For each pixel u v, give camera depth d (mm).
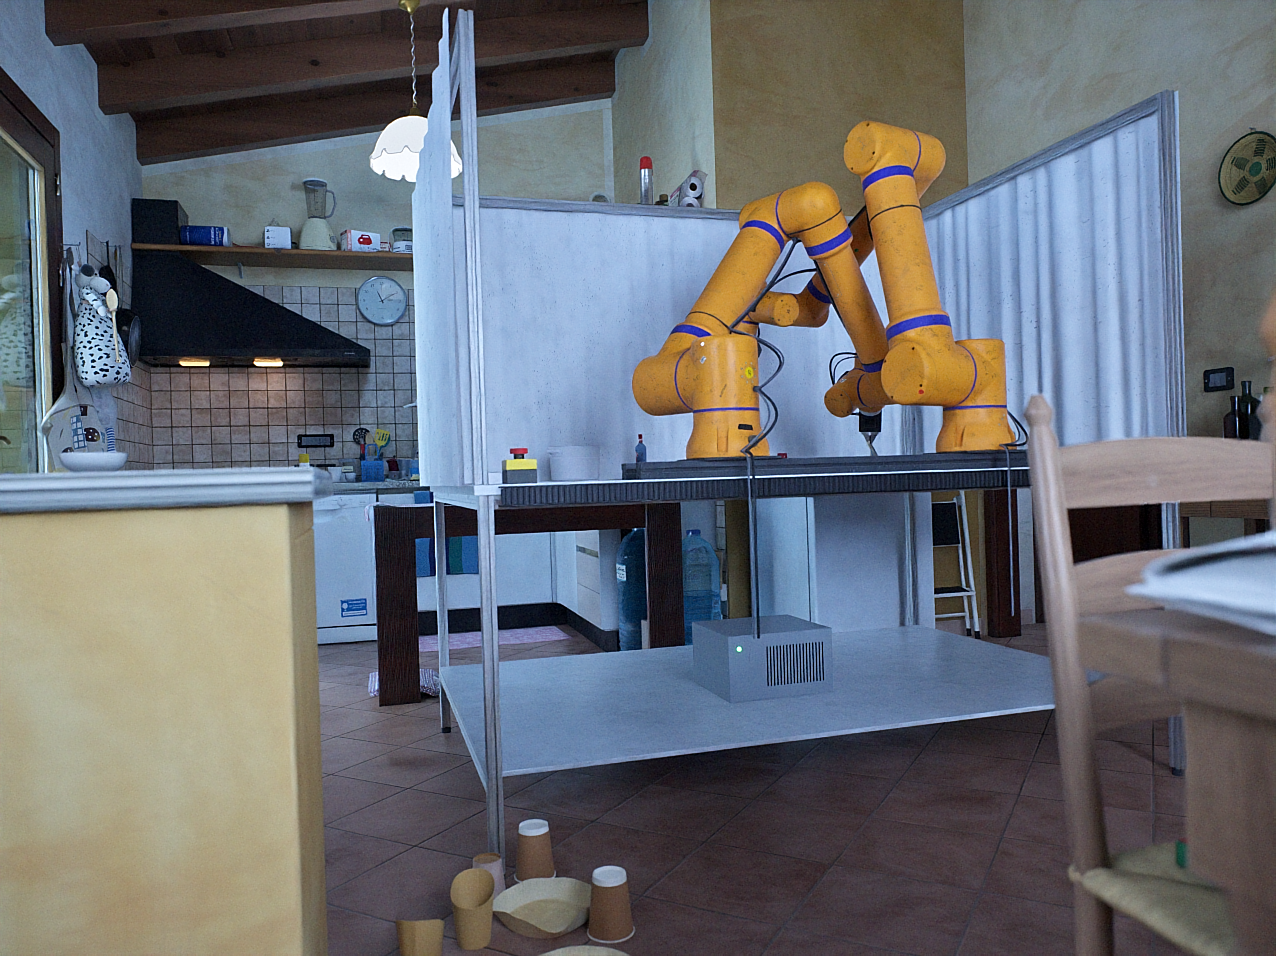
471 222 1956
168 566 1034
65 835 1005
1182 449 1049
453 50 2070
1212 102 3348
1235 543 526
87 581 1012
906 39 4619
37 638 999
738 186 4366
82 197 4189
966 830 2179
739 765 2716
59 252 3809
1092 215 2811
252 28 4504
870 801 2389
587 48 5218
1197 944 788
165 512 1034
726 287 2404
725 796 2460
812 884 1920
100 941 1014
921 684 2686
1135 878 897
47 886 1000
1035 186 3039
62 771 1004
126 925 1021
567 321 3358
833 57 4507
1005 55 4413
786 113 4436
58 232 3805
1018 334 3146
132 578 1024
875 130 2344
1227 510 2858
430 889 1953
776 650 2573
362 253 5317
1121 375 2742
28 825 995
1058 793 2404
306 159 5578
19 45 3474
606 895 1713
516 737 2266
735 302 2398
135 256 5028
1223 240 3323
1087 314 2856
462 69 1945
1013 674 2777
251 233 5491
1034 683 2654
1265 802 509
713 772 2660
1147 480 1033
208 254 5173
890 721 2304
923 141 2422
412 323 5738
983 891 1864
